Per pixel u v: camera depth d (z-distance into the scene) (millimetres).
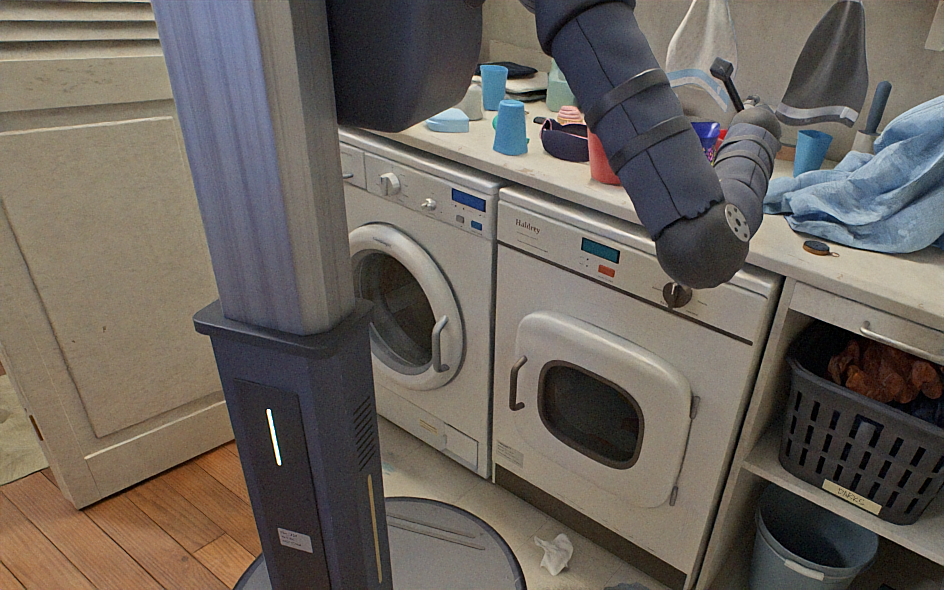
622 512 1543
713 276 643
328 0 611
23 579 1429
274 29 542
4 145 1207
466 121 1462
